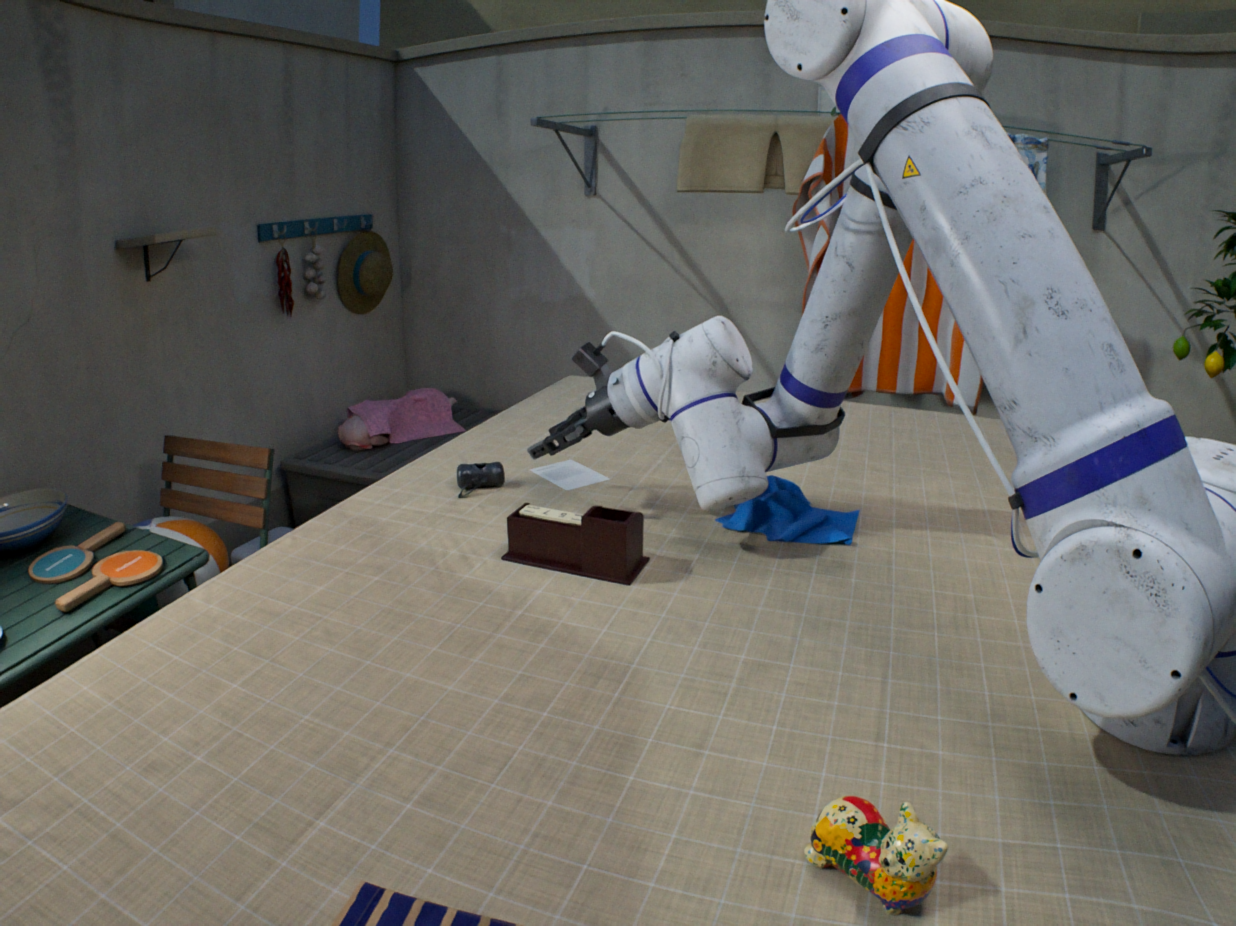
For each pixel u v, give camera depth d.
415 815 0.551
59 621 1.036
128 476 1.821
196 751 0.591
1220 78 1.706
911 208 0.589
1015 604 0.857
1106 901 0.423
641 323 2.682
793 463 1.046
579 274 2.704
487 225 2.769
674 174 2.460
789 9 0.630
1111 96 1.845
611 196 2.564
